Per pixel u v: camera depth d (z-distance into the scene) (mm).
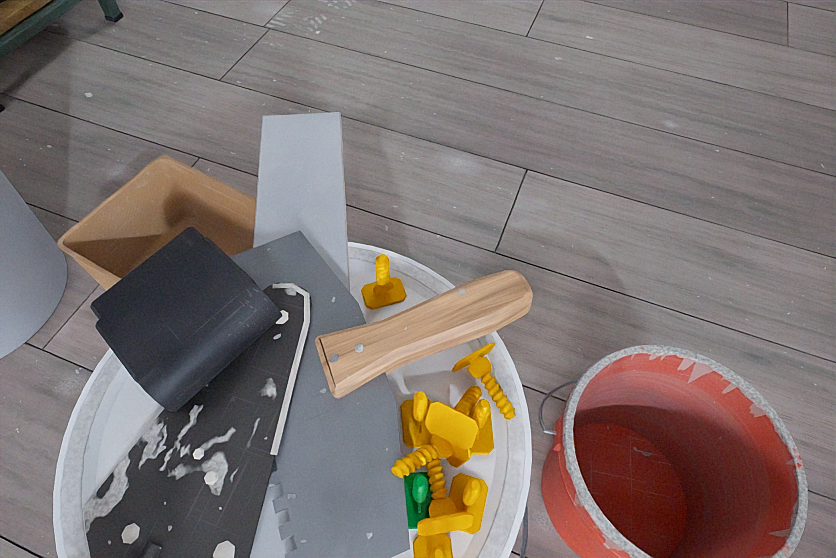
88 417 359
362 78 1072
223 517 316
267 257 415
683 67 1118
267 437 338
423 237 848
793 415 697
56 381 699
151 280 365
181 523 317
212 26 1162
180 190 818
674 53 1146
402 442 358
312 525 311
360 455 329
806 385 721
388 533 304
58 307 762
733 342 756
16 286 678
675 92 1071
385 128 992
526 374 721
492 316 356
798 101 1064
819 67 1130
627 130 1003
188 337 336
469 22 1194
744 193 919
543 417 688
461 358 395
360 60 1105
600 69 1108
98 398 367
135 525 319
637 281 810
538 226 867
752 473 526
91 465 345
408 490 339
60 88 1033
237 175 914
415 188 907
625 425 674
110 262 763
